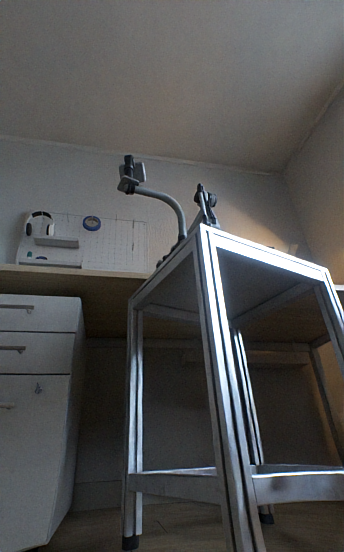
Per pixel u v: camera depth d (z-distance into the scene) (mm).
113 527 918
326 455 1519
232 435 492
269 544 727
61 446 772
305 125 2285
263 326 1472
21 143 2265
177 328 1455
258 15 1737
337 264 1956
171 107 2127
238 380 1109
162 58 1868
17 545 676
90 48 1815
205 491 507
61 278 1012
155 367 1586
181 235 953
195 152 2444
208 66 1916
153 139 2331
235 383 546
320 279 881
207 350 583
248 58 1891
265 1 1702
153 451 1388
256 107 2151
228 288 980
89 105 2093
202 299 638
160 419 1463
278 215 2378
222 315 611
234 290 993
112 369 1541
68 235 1886
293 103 2139
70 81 1959
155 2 1668
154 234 2053
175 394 1535
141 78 1959
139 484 704
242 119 2223
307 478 528
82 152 2337
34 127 2214
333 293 878
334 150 2051
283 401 1619
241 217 2293
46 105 2082
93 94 2031
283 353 1766
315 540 791
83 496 1250
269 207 2408
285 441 1516
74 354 922
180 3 1675
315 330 1547
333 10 1775
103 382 1502
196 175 2448
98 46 1807
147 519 994
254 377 1659
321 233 2126
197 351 1528
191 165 2496
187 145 2387
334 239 1997
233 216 2283
